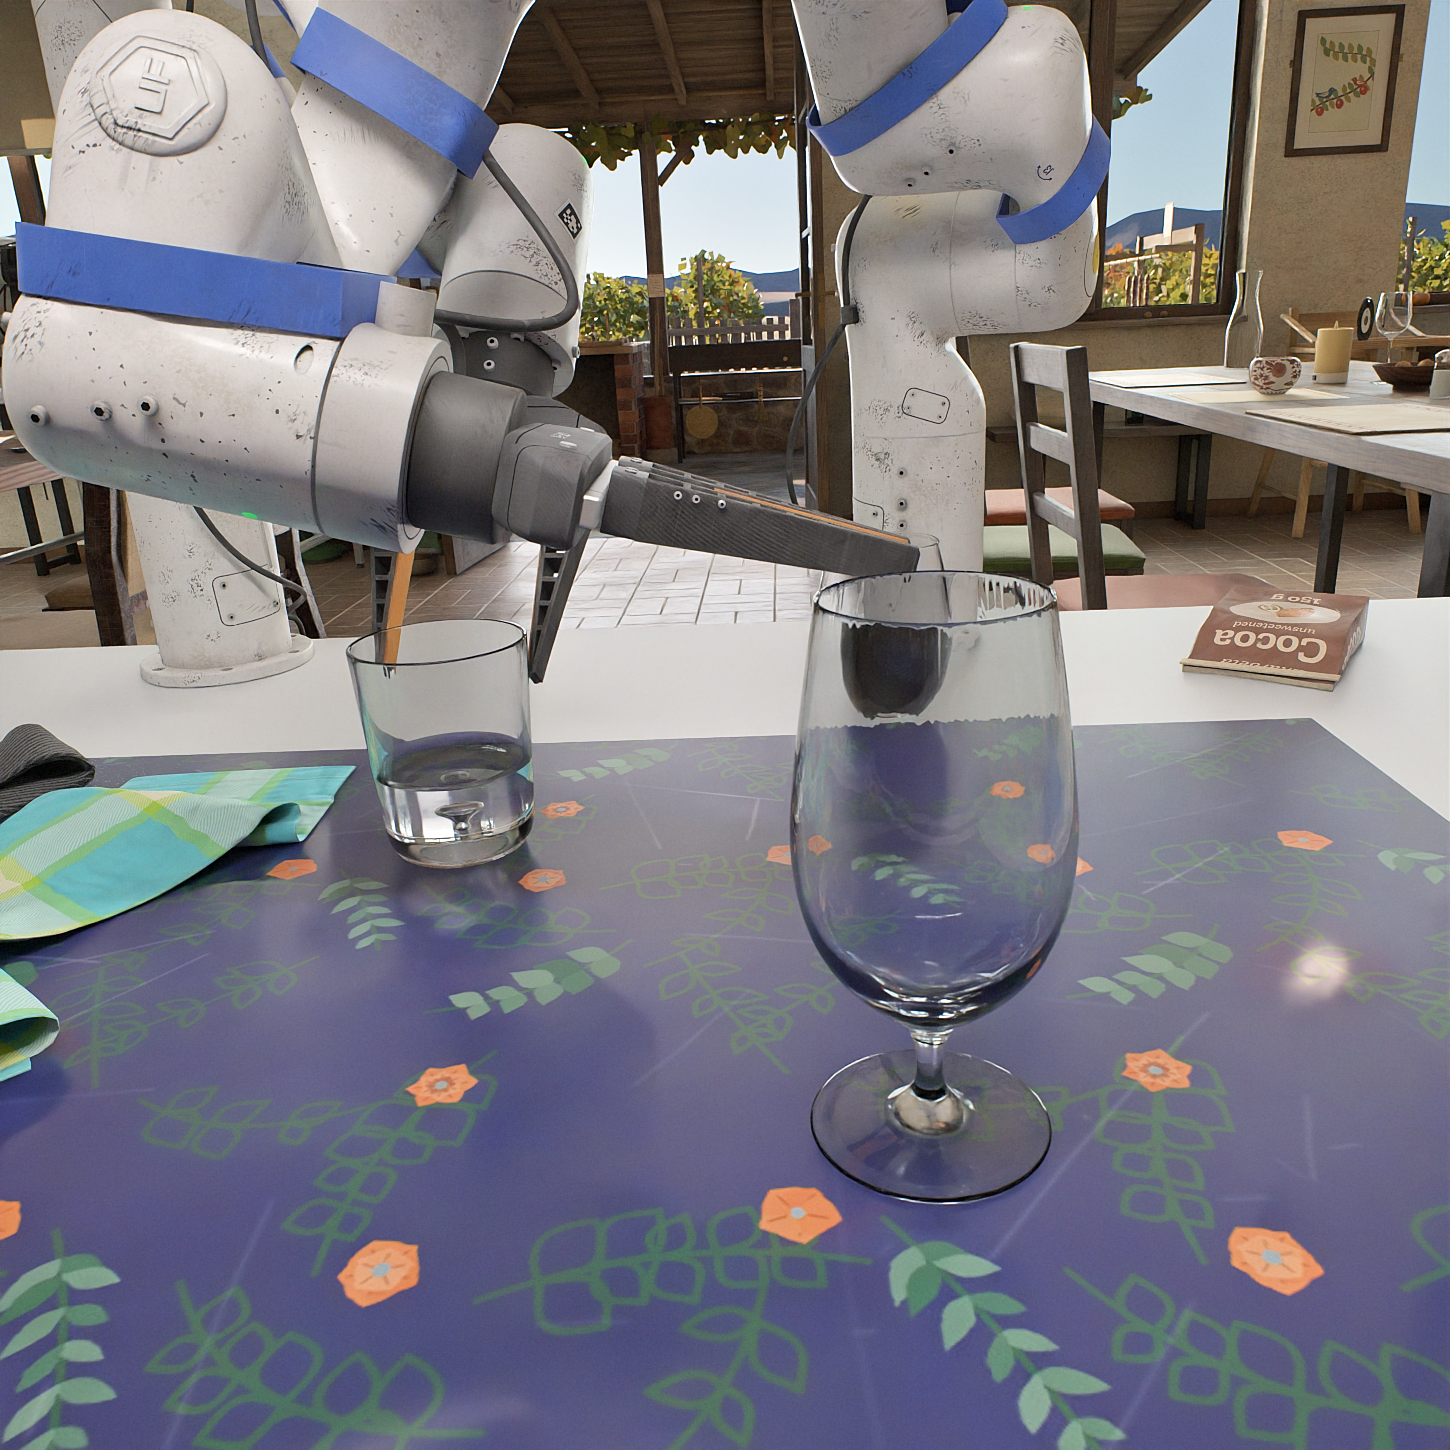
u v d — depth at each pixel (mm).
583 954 476
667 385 8953
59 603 2623
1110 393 2996
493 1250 325
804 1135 365
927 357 803
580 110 8377
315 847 587
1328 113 4949
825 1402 275
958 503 832
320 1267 322
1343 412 2041
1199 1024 411
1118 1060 393
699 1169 352
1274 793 597
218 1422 277
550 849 573
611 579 4766
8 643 2104
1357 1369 277
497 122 8418
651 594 4470
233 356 380
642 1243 325
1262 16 4895
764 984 448
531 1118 378
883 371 807
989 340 5291
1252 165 5047
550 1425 272
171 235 379
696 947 477
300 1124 381
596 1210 338
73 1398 285
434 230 640
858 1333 293
